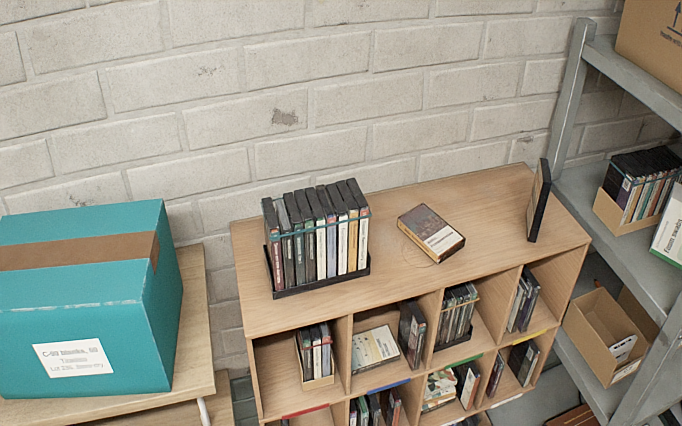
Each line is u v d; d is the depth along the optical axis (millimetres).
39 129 666
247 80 735
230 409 974
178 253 834
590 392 912
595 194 939
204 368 663
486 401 1026
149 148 742
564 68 904
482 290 926
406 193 912
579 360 971
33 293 538
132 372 600
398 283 744
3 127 644
